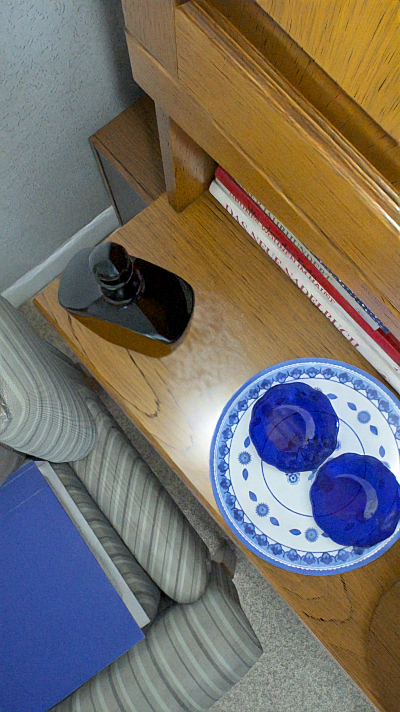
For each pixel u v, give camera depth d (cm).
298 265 61.6
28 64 81.0
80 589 76.0
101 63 91.7
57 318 65.1
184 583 81.1
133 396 63.5
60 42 81.9
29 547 76.9
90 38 85.5
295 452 61.7
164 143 53.6
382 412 61.9
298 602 59.7
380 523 59.9
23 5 72.5
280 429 62.1
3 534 77.2
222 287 65.7
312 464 61.4
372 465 61.4
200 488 61.8
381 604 58.4
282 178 33.6
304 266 59.1
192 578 81.3
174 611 82.4
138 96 106.2
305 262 58.5
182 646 77.3
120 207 121.4
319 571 58.5
